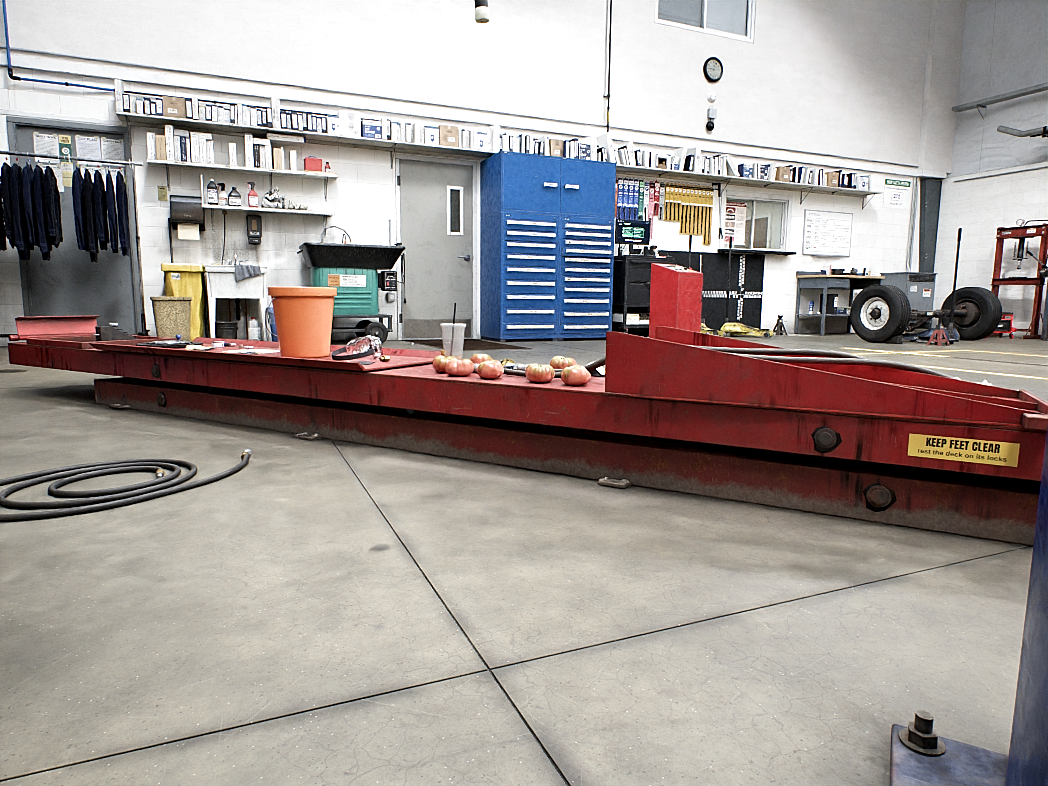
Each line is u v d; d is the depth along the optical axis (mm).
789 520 1573
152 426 2619
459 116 8001
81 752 752
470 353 6231
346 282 7130
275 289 2541
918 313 8774
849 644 1006
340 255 7026
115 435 2445
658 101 9101
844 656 972
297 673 914
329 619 1068
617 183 8991
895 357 6270
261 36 7073
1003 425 1396
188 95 6891
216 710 830
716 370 1654
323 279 7035
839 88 10358
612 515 1596
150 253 6934
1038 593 575
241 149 7151
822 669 937
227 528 1480
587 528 1504
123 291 6906
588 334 8324
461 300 8344
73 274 6714
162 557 1313
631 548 1386
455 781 713
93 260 6171
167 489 1719
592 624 1060
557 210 7941
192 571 1248
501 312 7818
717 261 9850
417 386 2154
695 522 1552
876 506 1554
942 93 11132
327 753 754
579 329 8264
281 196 7368
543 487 1827
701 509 1649
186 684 885
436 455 2186
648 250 9347
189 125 6836
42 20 6318
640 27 8849
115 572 1240
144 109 6546
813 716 831
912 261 11535
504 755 754
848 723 818
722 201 9742
